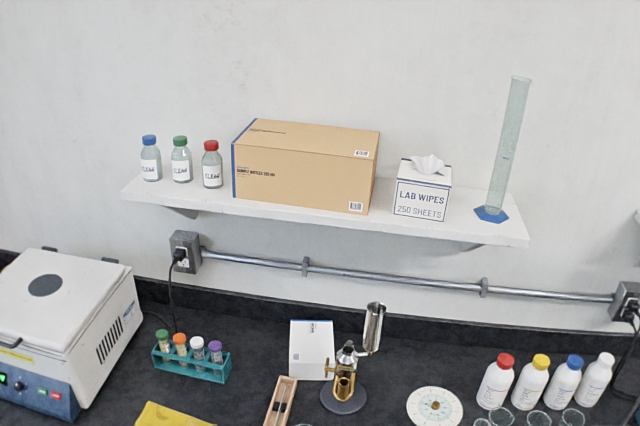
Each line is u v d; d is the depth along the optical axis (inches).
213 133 46.91
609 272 48.76
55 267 47.52
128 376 47.49
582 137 42.11
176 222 52.74
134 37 42.94
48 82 46.24
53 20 42.78
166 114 46.52
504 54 39.64
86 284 45.69
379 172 46.71
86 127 48.34
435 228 38.95
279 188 40.12
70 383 40.27
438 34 39.66
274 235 51.84
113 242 55.52
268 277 54.76
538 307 52.17
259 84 43.91
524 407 46.28
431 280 50.82
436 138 44.28
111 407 43.62
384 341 55.39
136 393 45.66
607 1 35.81
